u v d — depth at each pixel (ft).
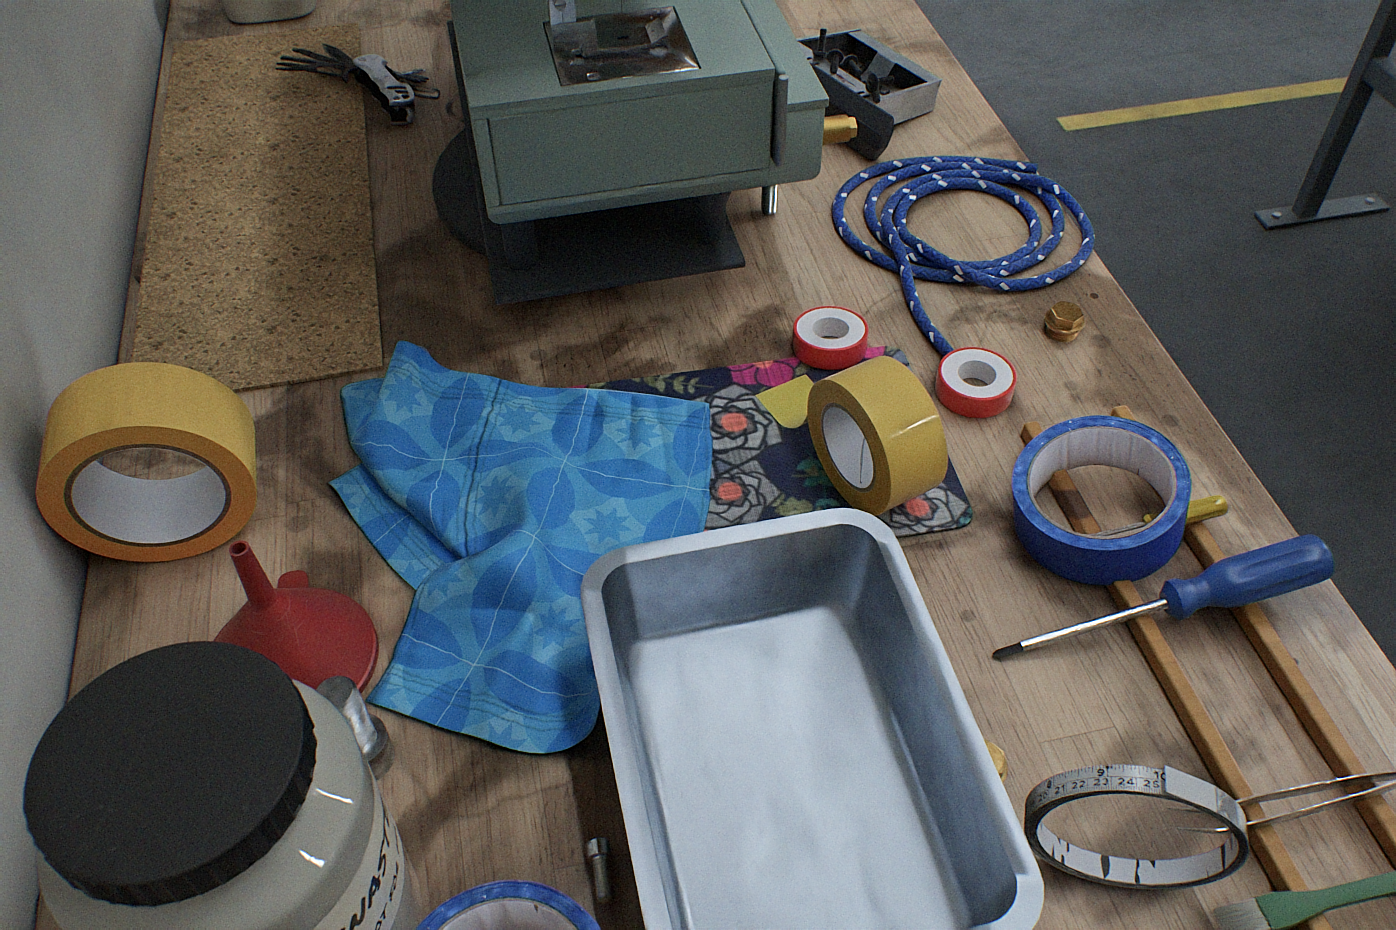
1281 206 7.678
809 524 2.062
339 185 3.089
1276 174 7.913
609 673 1.866
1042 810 1.724
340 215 3.003
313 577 2.263
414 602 2.149
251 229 2.968
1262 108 8.446
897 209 2.975
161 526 2.278
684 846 1.886
